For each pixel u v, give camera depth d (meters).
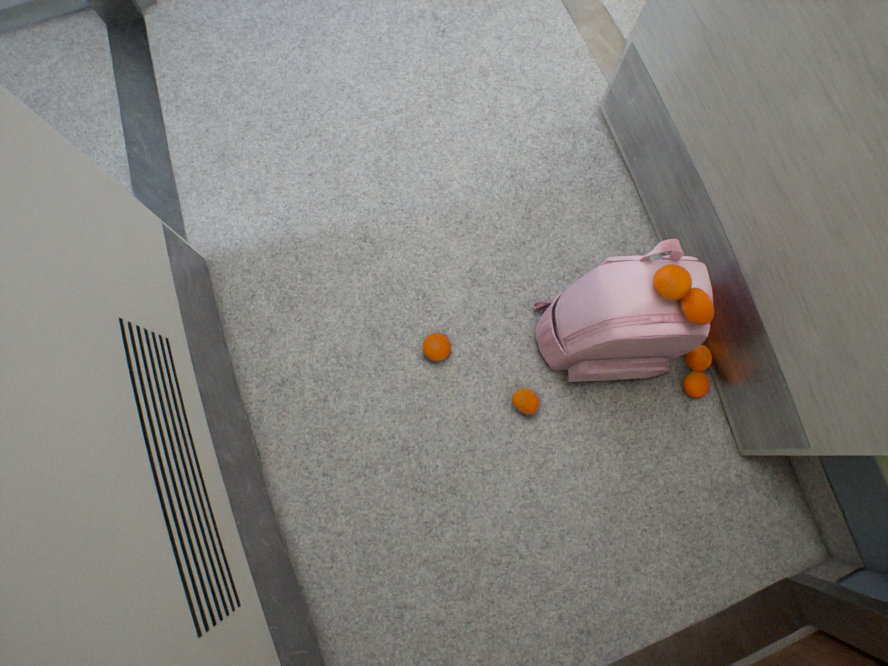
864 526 0.978
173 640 0.580
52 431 0.510
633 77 1.147
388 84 1.373
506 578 1.097
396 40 1.408
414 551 1.107
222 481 0.900
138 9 1.403
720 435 1.176
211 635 0.665
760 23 0.740
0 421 0.445
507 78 1.385
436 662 1.053
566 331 1.011
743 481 1.152
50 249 0.607
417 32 1.416
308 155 1.319
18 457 0.452
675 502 1.140
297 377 1.189
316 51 1.396
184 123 1.338
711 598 1.091
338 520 1.119
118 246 0.796
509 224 1.284
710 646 1.065
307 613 1.055
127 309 0.765
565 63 1.402
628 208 1.302
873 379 0.727
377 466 1.148
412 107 1.357
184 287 1.032
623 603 1.088
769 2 0.710
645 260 0.882
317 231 1.271
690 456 1.164
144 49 1.393
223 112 1.346
